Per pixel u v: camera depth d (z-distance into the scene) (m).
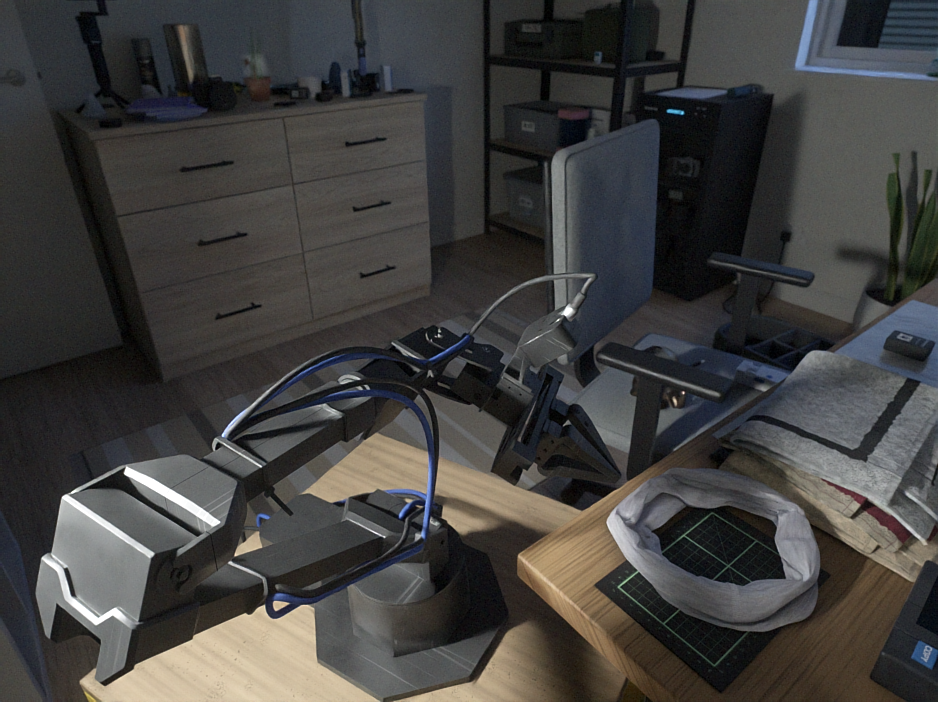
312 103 2.275
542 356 0.538
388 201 2.562
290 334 2.545
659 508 0.645
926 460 0.656
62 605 0.363
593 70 2.716
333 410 0.483
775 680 0.501
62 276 2.294
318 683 0.623
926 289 1.152
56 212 2.209
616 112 2.687
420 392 0.516
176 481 0.394
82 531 0.363
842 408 0.726
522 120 3.255
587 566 0.602
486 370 0.590
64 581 0.365
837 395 0.750
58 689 1.272
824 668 0.510
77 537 0.365
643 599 0.566
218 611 0.420
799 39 2.470
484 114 3.351
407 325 2.659
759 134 2.634
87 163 2.085
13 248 2.170
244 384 2.266
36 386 2.266
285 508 0.425
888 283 2.278
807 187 2.621
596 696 0.609
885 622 0.546
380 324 2.669
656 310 2.763
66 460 1.902
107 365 2.391
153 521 0.368
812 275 1.398
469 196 3.531
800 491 0.662
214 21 2.421
